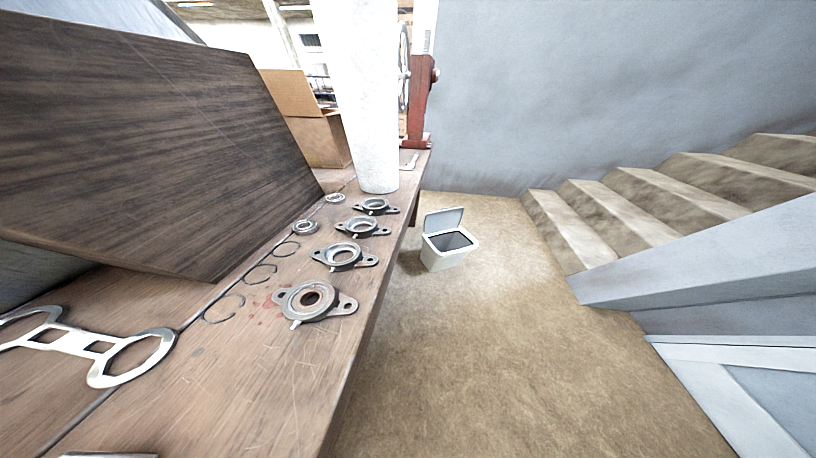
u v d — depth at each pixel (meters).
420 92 0.655
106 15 0.204
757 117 1.137
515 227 1.594
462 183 1.971
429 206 1.849
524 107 1.281
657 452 0.606
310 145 0.554
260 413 0.155
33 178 0.123
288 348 0.194
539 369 0.780
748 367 0.618
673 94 1.105
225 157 0.232
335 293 0.222
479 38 1.029
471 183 1.951
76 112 0.133
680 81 1.053
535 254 1.334
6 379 0.169
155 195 0.180
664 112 1.186
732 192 1.080
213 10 5.009
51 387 0.165
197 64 0.189
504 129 1.428
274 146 0.297
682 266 0.663
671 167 1.385
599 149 1.448
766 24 0.850
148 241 0.182
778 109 1.091
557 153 1.527
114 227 0.160
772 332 0.599
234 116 0.232
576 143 1.435
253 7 4.743
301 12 4.981
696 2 0.829
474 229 1.559
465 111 1.360
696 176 1.242
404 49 0.635
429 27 0.587
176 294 0.240
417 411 0.671
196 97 0.194
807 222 0.464
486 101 1.285
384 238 0.339
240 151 0.248
